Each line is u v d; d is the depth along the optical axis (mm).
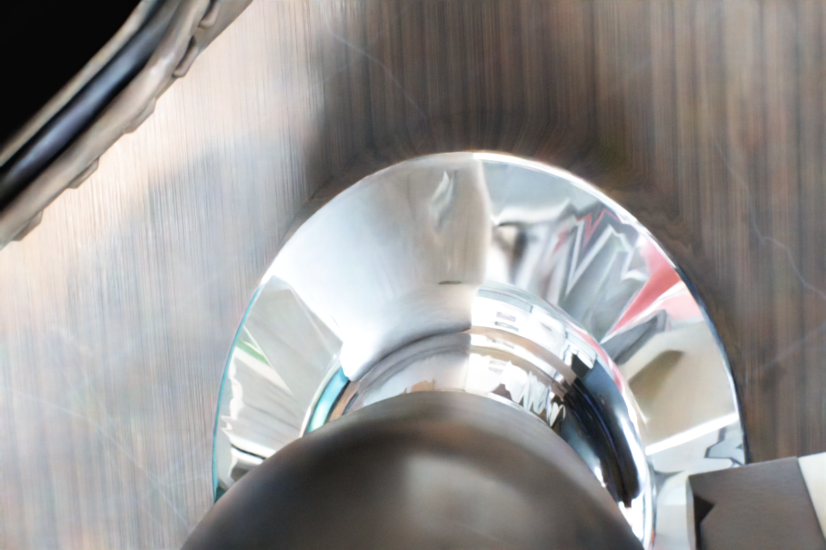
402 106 244
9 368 257
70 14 236
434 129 238
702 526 182
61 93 105
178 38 106
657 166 242
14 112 176
